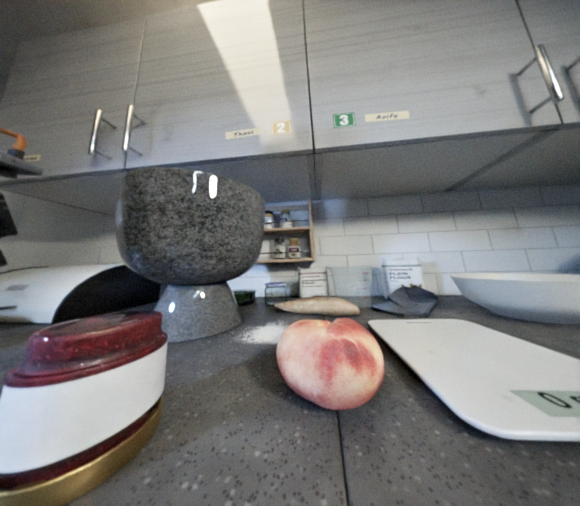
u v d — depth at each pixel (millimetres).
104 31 573
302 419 132
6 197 870
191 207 274
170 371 199
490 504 83
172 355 236
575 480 91
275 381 176
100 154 453
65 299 411
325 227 700
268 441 116
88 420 95
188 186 276
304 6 489
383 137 393
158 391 128
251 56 480
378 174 533
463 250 627
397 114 398
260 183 569
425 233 652
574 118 352
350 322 168
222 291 353
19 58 601
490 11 417
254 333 306
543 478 92
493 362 175
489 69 392
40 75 572
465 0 431
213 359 223
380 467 99
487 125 370
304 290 528
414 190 658
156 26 547
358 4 468
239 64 480
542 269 588
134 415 110
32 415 88
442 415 132
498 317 355
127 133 429
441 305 466
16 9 667
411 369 190
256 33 493
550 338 254
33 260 849
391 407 141
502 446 109
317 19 476
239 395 159
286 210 675
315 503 85
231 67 481
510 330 288
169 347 261
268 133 430
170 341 275
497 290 334
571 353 213
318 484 92
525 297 307
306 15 483
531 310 309
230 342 272
